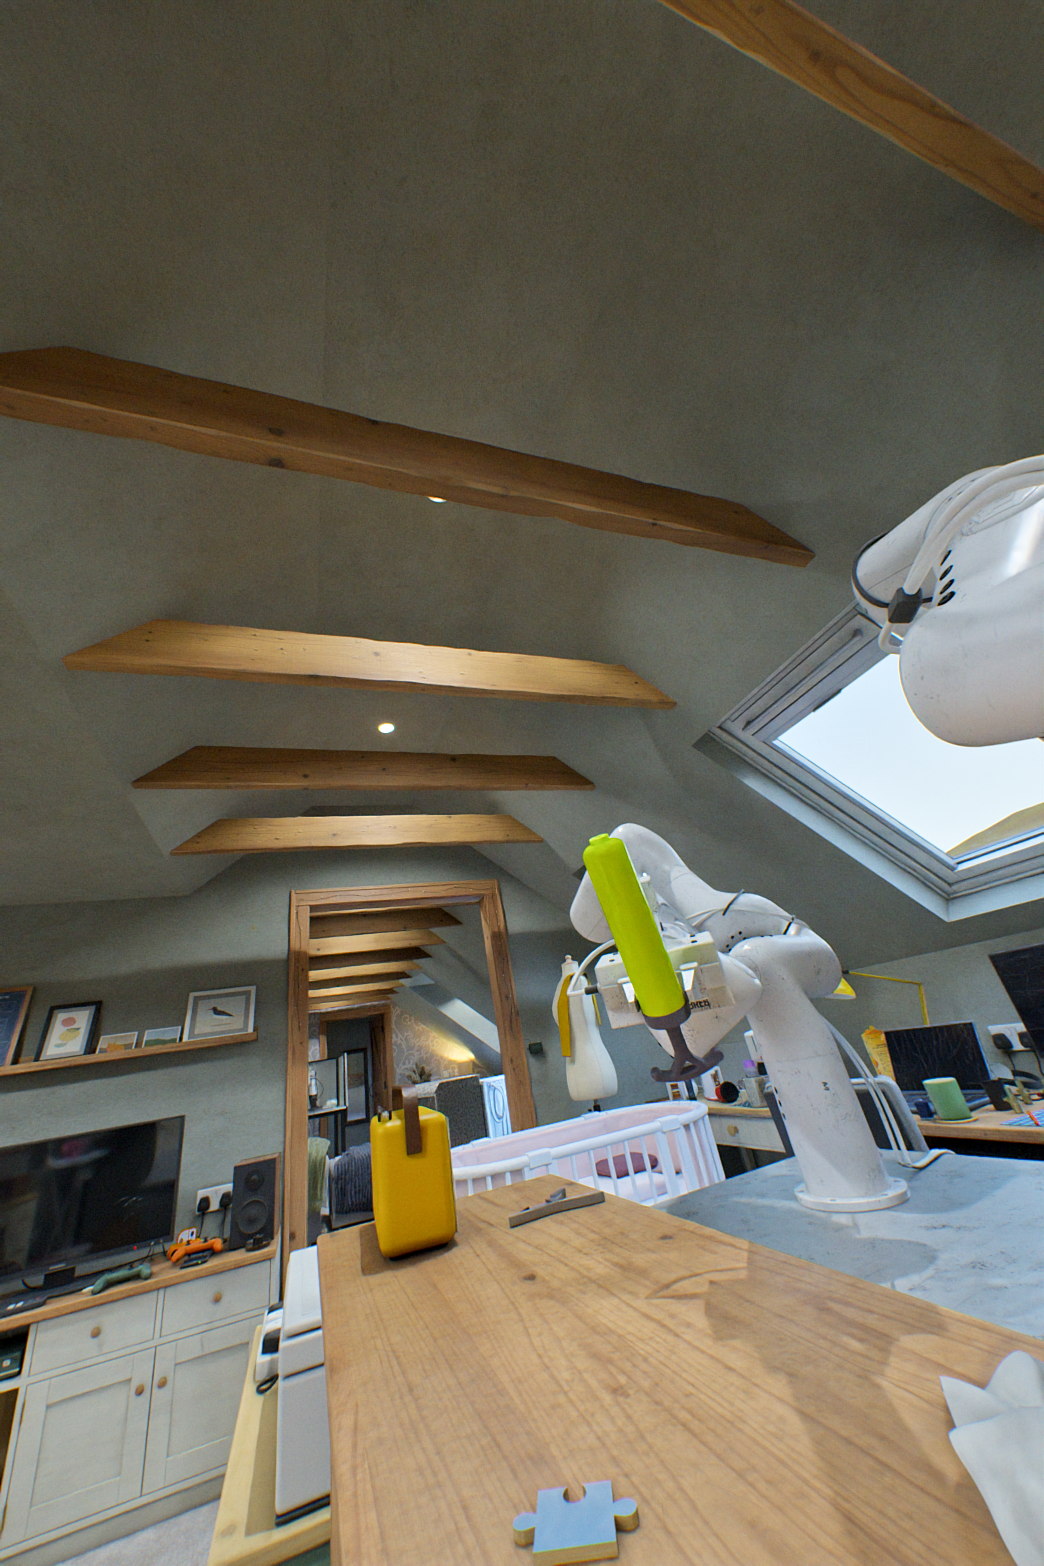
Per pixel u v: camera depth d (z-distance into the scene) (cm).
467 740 279.1
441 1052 847.9
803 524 140.5
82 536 118.0
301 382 131.3
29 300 86.2
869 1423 26.5
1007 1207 55.0
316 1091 725.6
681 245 116.7
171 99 82.5
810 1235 56.6
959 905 204.9
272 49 86.9
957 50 86.2
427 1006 754.8
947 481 121.2
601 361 138.3
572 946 345.3
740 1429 27.5
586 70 98.6
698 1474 25.3
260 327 115.3
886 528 132.4
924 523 46.5
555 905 355.4
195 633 149.7
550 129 104.2
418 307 125.4
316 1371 75.4
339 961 547.0
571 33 94.7
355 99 97.4
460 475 110.8
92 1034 246.7
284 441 98.9
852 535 136.9
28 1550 155.7
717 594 164.0
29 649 128.5
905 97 71.9
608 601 184.0
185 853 247.0
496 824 301.9
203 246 98.1
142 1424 171.6
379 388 138.9
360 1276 58.5
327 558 181.2
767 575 153.3
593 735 231.1
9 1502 157.4
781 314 116.3
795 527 141.9
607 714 219.0
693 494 138.4
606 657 200.2
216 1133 247.6
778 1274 42.8
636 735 218.9
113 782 184.0
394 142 102.6
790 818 208.5
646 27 95.4
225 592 160.3
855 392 118.8
